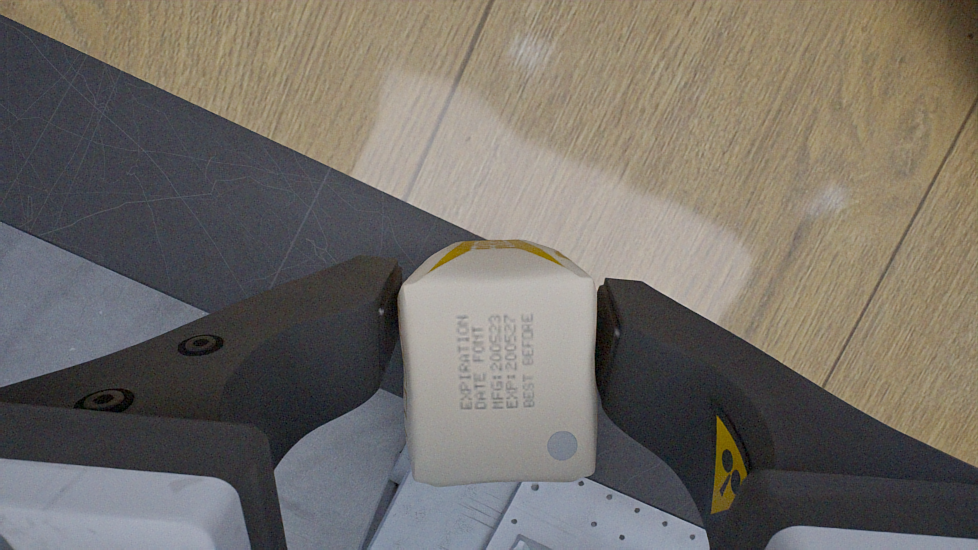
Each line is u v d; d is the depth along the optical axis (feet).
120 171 0.598
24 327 3.255
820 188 0.614
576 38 0.588
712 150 0.606
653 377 0.287
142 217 0.604
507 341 0.286
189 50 0.581
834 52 0.596
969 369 0.644
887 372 0.642
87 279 3.229
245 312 0.264
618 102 0.598
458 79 0.591
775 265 0.623
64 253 3.207
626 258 0.619
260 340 0.240
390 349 0.337
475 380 0.290
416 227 0.612
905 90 0.603
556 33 0.587
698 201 0.613
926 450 0.210
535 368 0.290
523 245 0.372
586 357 0.292
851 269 0.626
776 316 0.631
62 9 0.573
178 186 0.601
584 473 0.298
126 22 0.576
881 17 0.593
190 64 0.583
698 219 0.615
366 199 0.607
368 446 3.391
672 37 0.590
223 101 0.588
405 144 0.598
